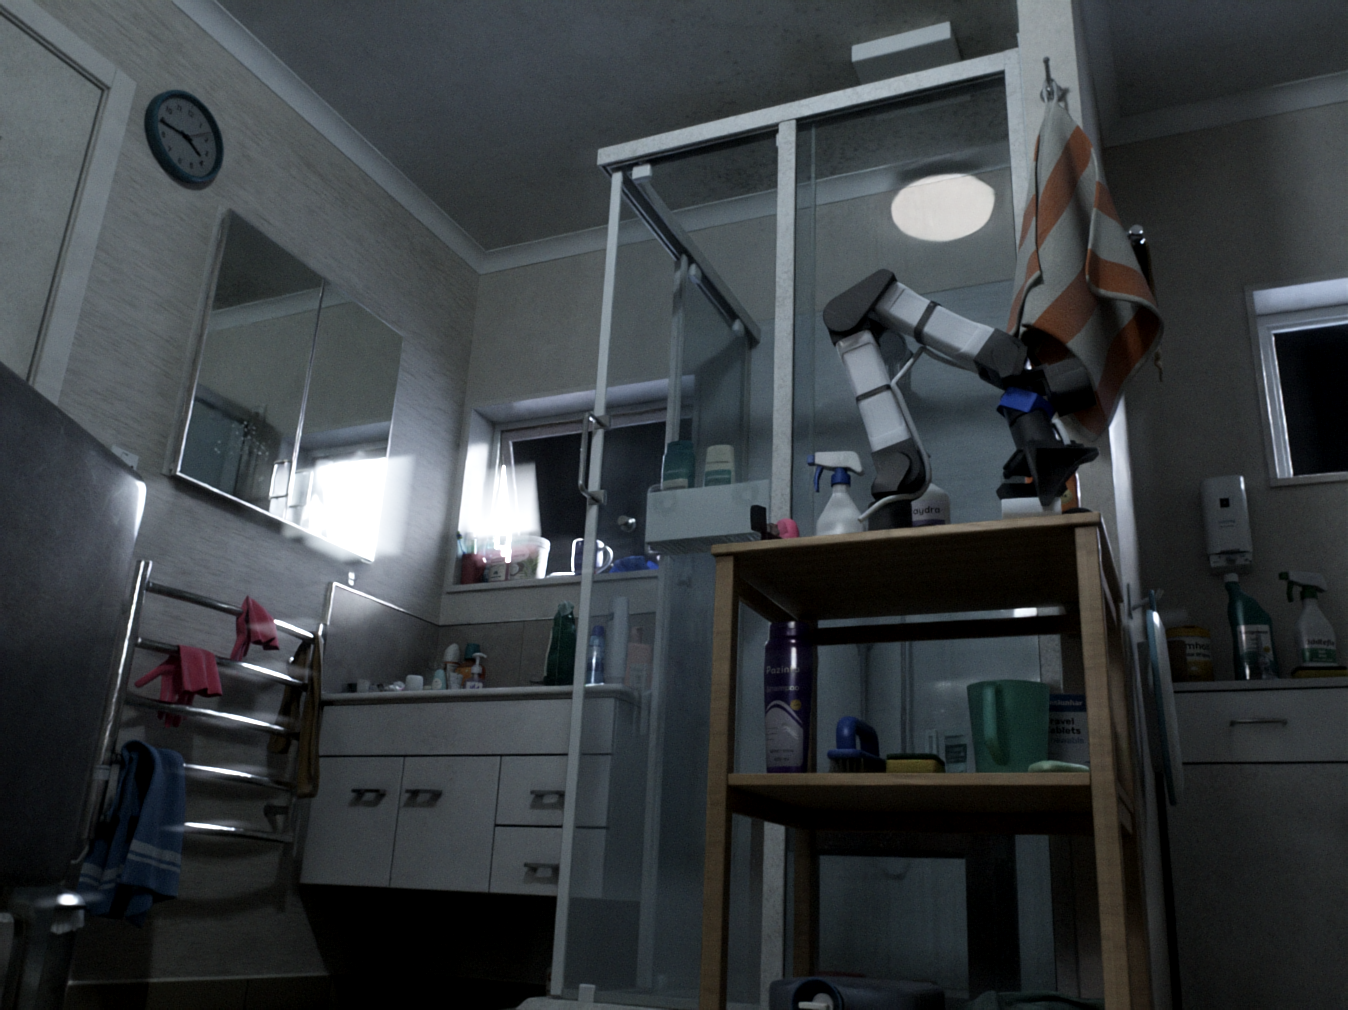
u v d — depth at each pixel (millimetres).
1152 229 3028
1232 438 2777
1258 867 2232
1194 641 2531
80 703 1108
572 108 3196
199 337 2765
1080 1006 1407
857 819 1819
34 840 1037
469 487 3728
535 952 3101
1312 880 2188
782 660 1636
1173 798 1779
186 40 2829
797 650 1633
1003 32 2836
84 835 2276
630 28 2890
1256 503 2708
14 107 2377
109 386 2534
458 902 3245
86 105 2544
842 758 1519
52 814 1067
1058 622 1787
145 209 2668
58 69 2484
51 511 1039
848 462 1963
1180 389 2866
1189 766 2339
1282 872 2212
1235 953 2202
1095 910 1682
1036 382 1610
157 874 2332
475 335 3898
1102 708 1362
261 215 3020
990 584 1710
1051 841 1783
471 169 3489
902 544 1548
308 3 2855
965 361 1671
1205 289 2919
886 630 1897
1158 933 1906
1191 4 2713
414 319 3605
